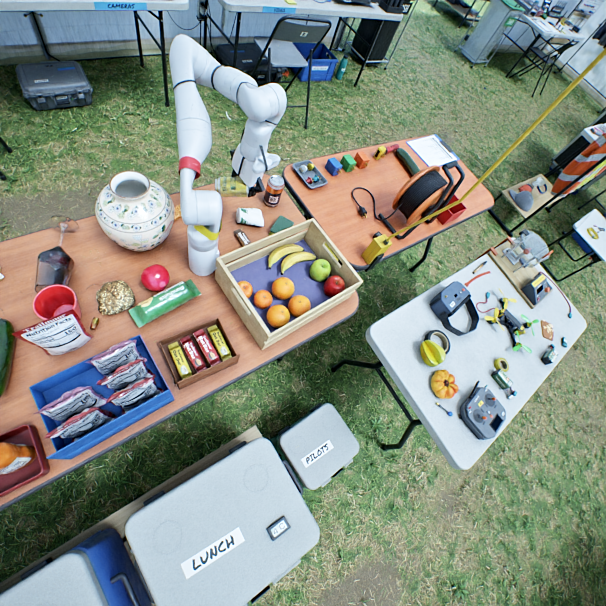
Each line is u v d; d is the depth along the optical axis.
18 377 0.806
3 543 1.158
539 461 2.005
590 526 1.909
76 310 0.853
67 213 1.822
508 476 1.883
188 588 0.774
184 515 0.841
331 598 1.387
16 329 0.852
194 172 0.831
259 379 1.722
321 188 1.431
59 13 2.119
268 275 1.146
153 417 0.862
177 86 0.805
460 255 2.631
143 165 2.124
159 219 0.923
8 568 1.122
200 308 1.035
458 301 1.269
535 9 4.381
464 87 4.243
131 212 0.875
